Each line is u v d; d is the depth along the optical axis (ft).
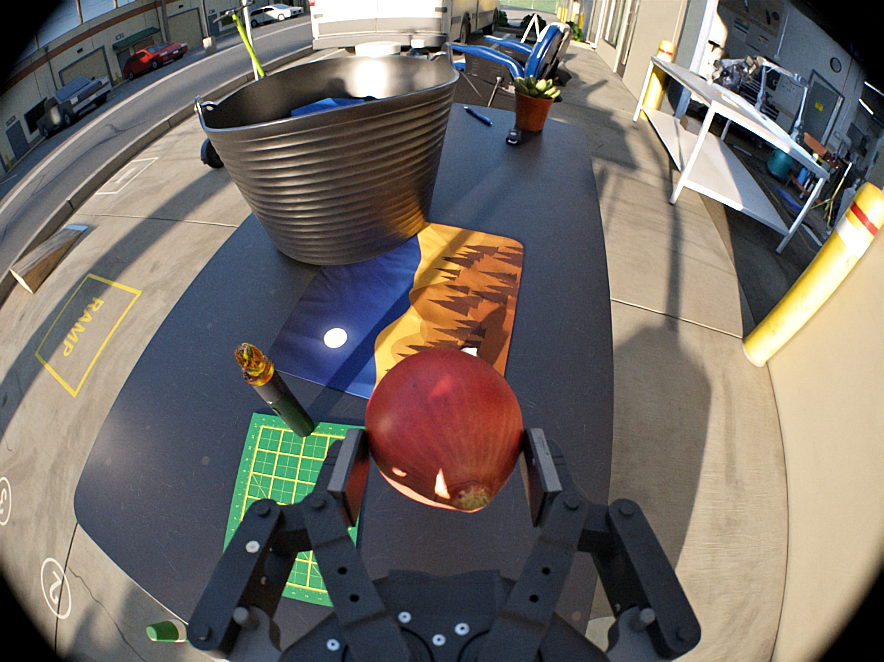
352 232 1.350
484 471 0.397
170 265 5.000
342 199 1.188
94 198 6.984
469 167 2.125
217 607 0.203
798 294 3.139
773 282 5.407
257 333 1.327
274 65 13.985
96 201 6.833
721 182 6.314
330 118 0.889
